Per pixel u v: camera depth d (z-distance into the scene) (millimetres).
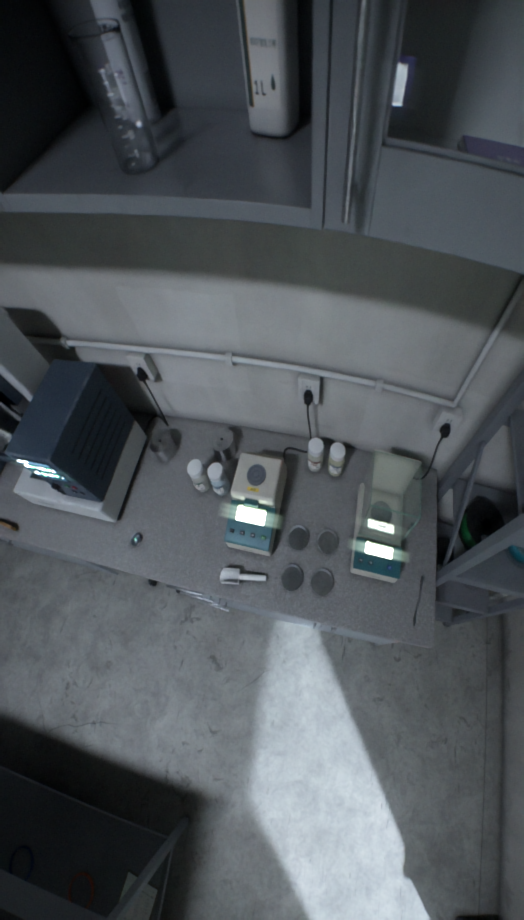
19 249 649
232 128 365
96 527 1042
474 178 245
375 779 1556
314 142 250
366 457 1125
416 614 958
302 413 1030
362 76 191
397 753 1592
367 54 199
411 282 575
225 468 1108
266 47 286
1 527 1042
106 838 1274
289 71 306
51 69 346
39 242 628
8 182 328
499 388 734
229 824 1488
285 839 1471
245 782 1549
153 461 1120
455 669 1718
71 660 1711
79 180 327
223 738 1611
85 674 1690
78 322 827
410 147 240
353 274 590
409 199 271
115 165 337
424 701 1669
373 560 924
